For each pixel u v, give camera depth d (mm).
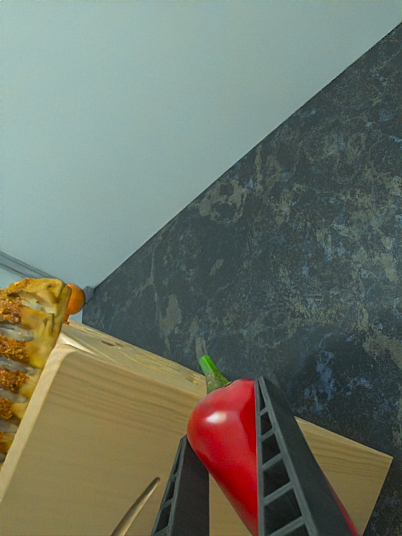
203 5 509
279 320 486
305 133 594
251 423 148
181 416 198
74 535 170
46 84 558
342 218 482
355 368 393
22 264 782
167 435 194
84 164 658
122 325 724
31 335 211
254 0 510
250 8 517
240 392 156
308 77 595
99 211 727
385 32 553
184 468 152
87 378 169
